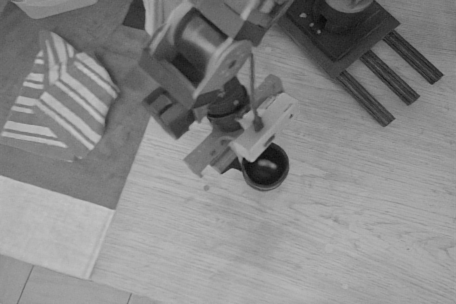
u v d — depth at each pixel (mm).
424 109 600
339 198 558
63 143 578
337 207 554
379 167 572
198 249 536
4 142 580
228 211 552
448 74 619
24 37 639
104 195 558
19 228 544
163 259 532
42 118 584
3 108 600
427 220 548
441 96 607
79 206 554
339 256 533
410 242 539
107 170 570
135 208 554
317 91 610
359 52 602
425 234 542
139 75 618
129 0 662
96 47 633
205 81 298
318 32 587
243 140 361
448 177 567
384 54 630
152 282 523
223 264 530
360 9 532
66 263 526
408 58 618
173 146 582
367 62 616
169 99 347
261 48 634
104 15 652
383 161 575
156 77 319
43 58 620
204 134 588
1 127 591
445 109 600
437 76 595
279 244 538
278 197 558
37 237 540
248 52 320
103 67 604
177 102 348
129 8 657
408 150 580
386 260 531
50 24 647
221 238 541
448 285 521
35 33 642
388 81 600
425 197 558
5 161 574
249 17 276
